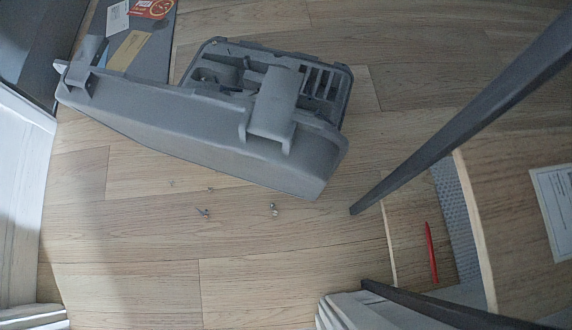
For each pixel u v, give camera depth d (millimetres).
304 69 801
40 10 763
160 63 905
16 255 619
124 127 438
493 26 952
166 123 331
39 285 669
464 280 458
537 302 205
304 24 948
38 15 756
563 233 223
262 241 708
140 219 733
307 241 704
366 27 939
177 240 713
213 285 673
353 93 844
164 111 333
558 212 230
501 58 893
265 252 698
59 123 852
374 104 830
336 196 740
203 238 713
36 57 762
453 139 243
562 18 110
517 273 216
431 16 963
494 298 212
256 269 685
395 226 499
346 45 910
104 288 670
